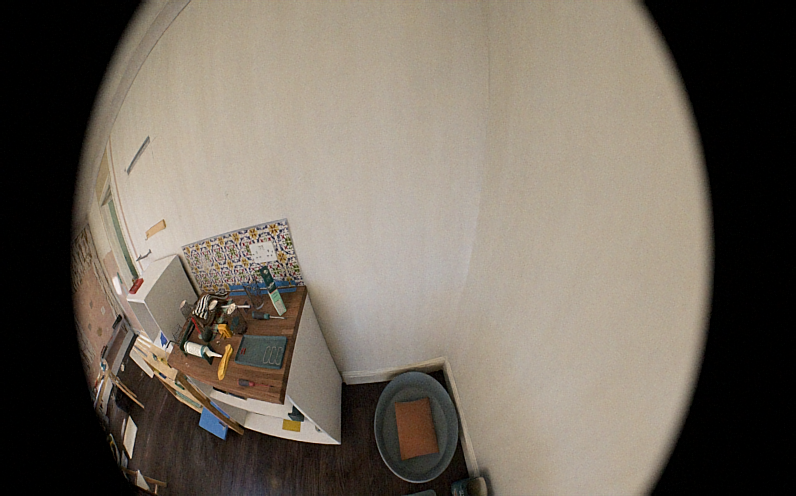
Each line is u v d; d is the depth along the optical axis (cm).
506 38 36.5
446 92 56.2
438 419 112.4
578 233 29.7
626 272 15.7
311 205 70.0
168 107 28.7
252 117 49.1
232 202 61.9
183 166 46.0
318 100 52.5
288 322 69.9
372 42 45.4
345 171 66.1
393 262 87.9
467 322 99.6
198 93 34.8
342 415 117.6
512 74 40.7
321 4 34.9
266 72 42.7
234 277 78.3
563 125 28.3
